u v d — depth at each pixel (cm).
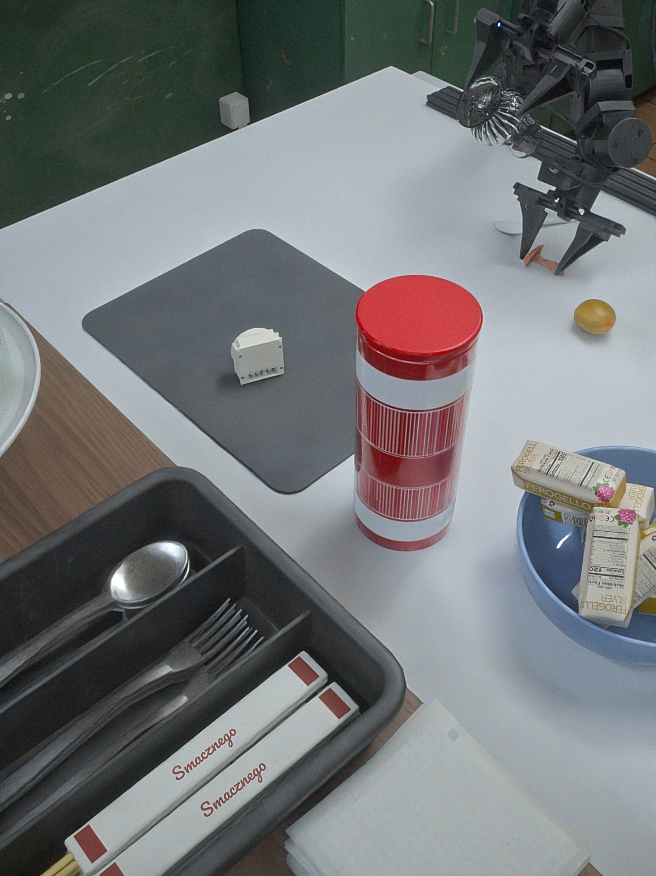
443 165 147.6
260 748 53.6
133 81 224.6
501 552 93.6
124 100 225.8
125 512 63.3
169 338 117.4
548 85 104.6
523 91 145.6
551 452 86.1
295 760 53.2
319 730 54.3
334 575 91.9
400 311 77.2
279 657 58.1
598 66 116.8
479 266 128.3
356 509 94.6
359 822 49.8
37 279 127.3
